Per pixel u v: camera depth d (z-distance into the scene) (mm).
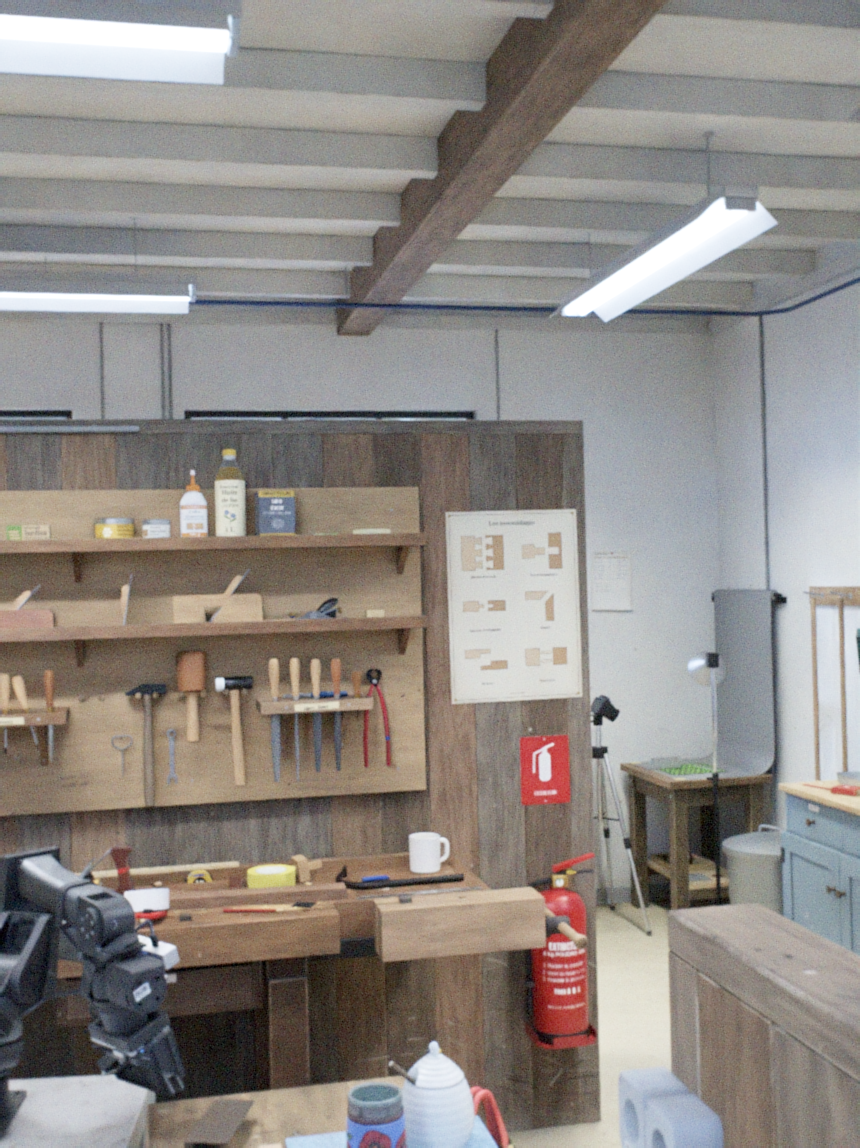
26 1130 2012
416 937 3036
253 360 6031
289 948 2970
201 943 2927
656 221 4756
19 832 3492
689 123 3915
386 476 3722
